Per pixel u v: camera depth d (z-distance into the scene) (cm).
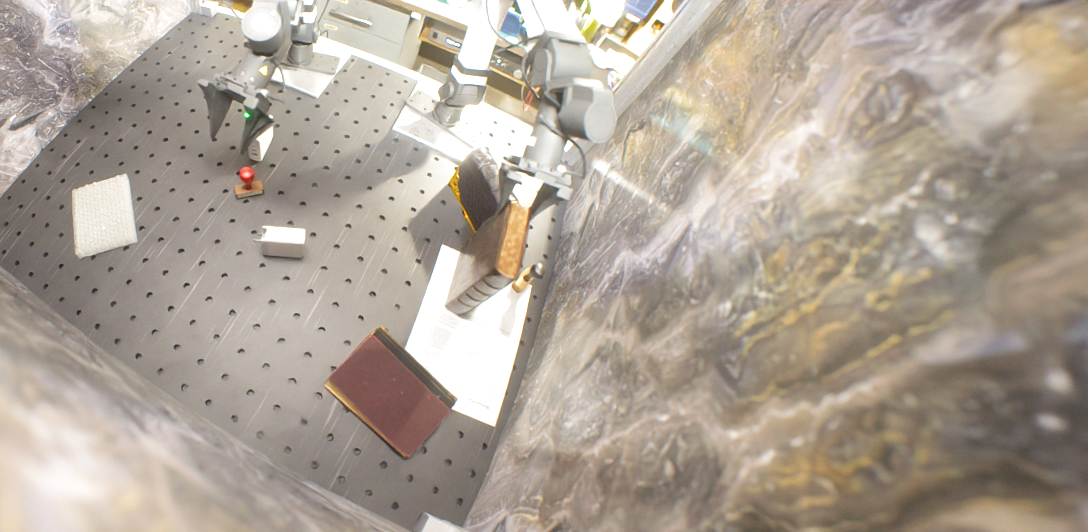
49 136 87.0
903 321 11.4
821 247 18.4
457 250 74.6
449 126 85.4
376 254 74.4
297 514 30.0
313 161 83.7
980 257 8.4
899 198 13.1
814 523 12.0
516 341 66.5
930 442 8.4
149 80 95.9
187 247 75.4
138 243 75.9
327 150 85.0
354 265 73.5
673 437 26.5
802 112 22.6
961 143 9.9
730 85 34.2
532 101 179.5
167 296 71.3
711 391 24.7
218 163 84.1
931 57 11.7
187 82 95.1
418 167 83.1
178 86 94.5
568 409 45.8
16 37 65.4
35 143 84.0
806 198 20.7
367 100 91.7
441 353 66.1
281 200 79.6
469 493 55.7
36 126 81.9
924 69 12.2
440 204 79.1
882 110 15.0
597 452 35.8
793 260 20.7
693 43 44.5
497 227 57.3
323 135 86.8
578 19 91.2
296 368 65.7
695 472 22.2
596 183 67.5
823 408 14.5
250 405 63.1
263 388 64.3
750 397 20.5
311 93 91.3
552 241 75.2
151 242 76.0
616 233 53.6
